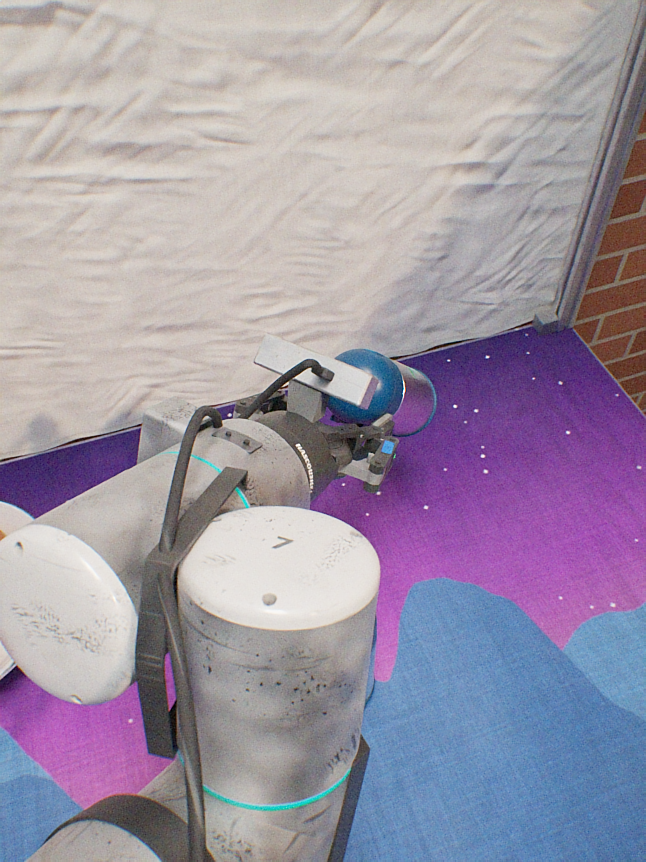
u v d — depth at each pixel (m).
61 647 0.365
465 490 1.000
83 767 0.782
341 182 0.890
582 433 1.060
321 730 0.357
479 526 0.964
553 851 0.728
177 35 0.707
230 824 0.363
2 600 0.375
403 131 0.871
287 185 0.875
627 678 0.835
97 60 0.705
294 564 0.353
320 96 0.804
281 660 0.334
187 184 0.825
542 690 0.828
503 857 0.725
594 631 0.871
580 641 0.864
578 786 0.765
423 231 0.989
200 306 0.958
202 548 0.362
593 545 0.944
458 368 1.144
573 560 0.931
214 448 0.461
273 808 0.367
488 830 0.740
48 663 0.374
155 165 0.799
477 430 1.066
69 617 0.355
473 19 0.797
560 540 0.949
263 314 1.004
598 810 0.750
